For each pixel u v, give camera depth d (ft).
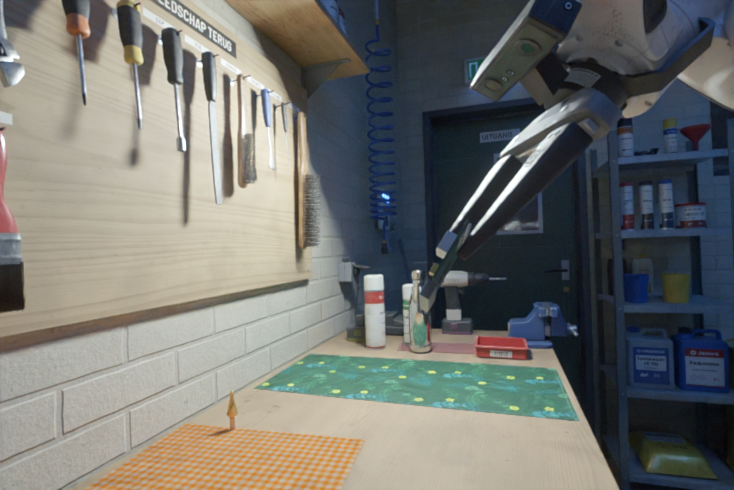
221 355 2.952
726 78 0.999
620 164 6.660
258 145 3.390
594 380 7.447
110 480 1.928
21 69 1.585
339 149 5.295
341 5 5.546
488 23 8.079
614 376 6.719
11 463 1.663
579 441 2.171
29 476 1.725
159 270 2.363
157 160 2.376
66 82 1.877
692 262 6.941
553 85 1.015
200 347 2.750
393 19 8.424
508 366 3.516
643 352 6.127
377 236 6.785
